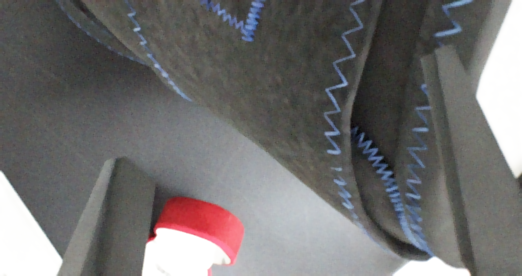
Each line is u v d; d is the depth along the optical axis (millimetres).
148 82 336
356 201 132
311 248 369
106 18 186
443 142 80
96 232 102
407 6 103
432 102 84
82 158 331
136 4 154
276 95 127
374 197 132
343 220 372
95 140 332
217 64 141
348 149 119
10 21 317
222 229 303
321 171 135
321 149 126
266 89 129
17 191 325
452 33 97
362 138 125
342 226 372
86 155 332
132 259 105
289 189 362
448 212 124
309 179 147
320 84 115
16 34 318
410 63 106
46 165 327
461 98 80
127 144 336
